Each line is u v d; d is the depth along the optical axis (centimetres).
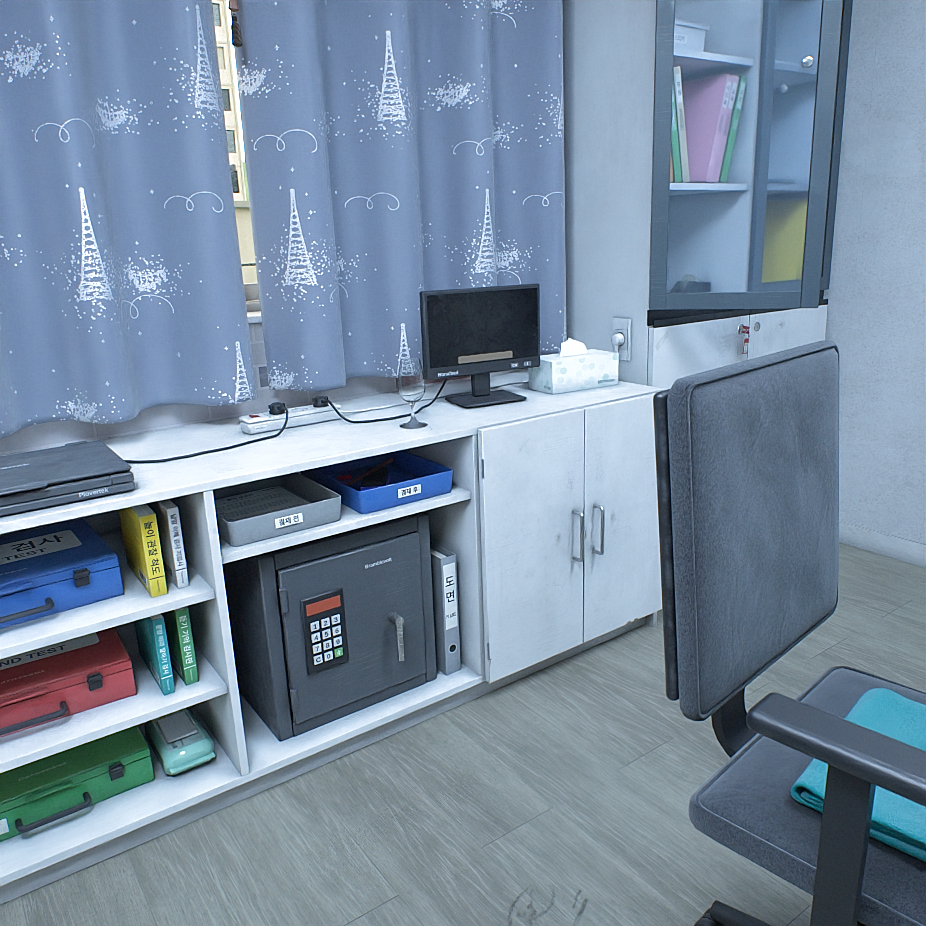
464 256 217.1
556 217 227.3
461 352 199.4
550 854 149.1
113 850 152.1
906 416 262.9
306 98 178.4
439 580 191.0
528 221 230.5
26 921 137.9
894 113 248.2
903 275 255.3
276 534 159.9
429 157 213.5
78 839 146.3
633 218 221.8
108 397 166.6
